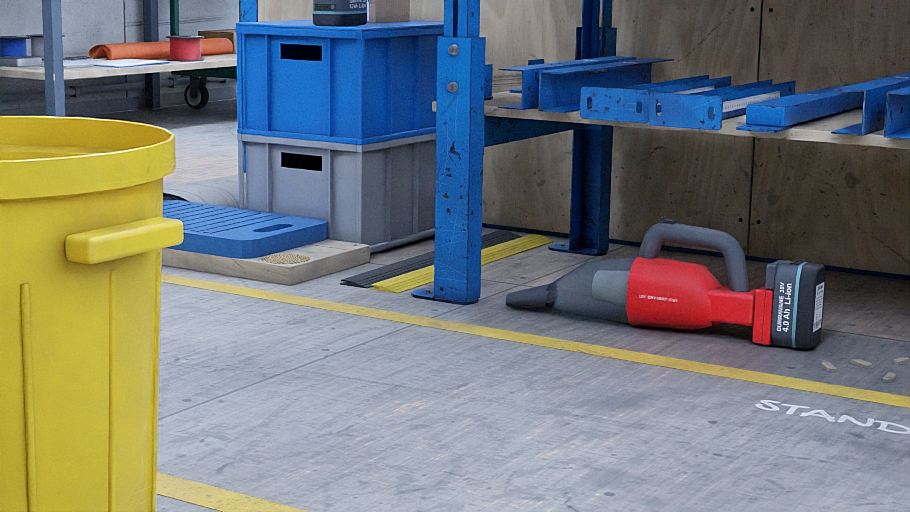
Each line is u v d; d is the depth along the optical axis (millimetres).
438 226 2409
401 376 1992
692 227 2230
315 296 2454
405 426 1779
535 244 2918
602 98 2243
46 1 4165
